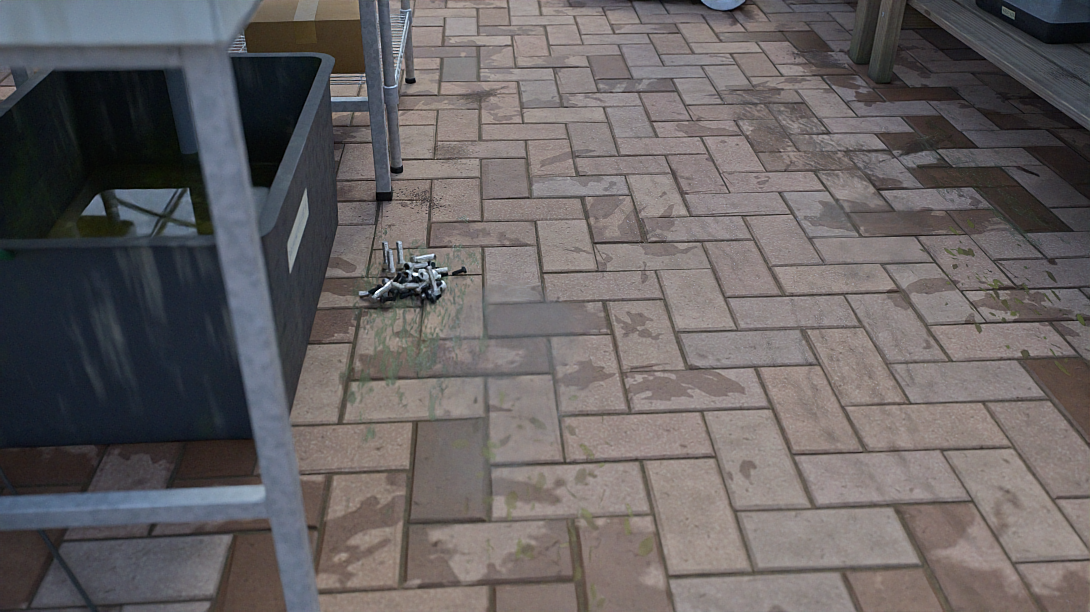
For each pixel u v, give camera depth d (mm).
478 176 2249
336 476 1384
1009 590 1215
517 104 2645
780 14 3408
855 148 2393
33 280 1272
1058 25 2277
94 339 1329
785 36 3198
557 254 1935
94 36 734
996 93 2732
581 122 2542
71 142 1862
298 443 1442
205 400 1399
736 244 1977
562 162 2319
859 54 2927
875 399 1543
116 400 1389
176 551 1261
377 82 1995
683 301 1787
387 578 1223
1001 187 2220
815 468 1403
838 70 2899
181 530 1293
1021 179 2248
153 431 1424
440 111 2601
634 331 1702
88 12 725
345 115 2565
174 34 737
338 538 1281
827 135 2470
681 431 1471
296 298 1534
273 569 1236
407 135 2453
